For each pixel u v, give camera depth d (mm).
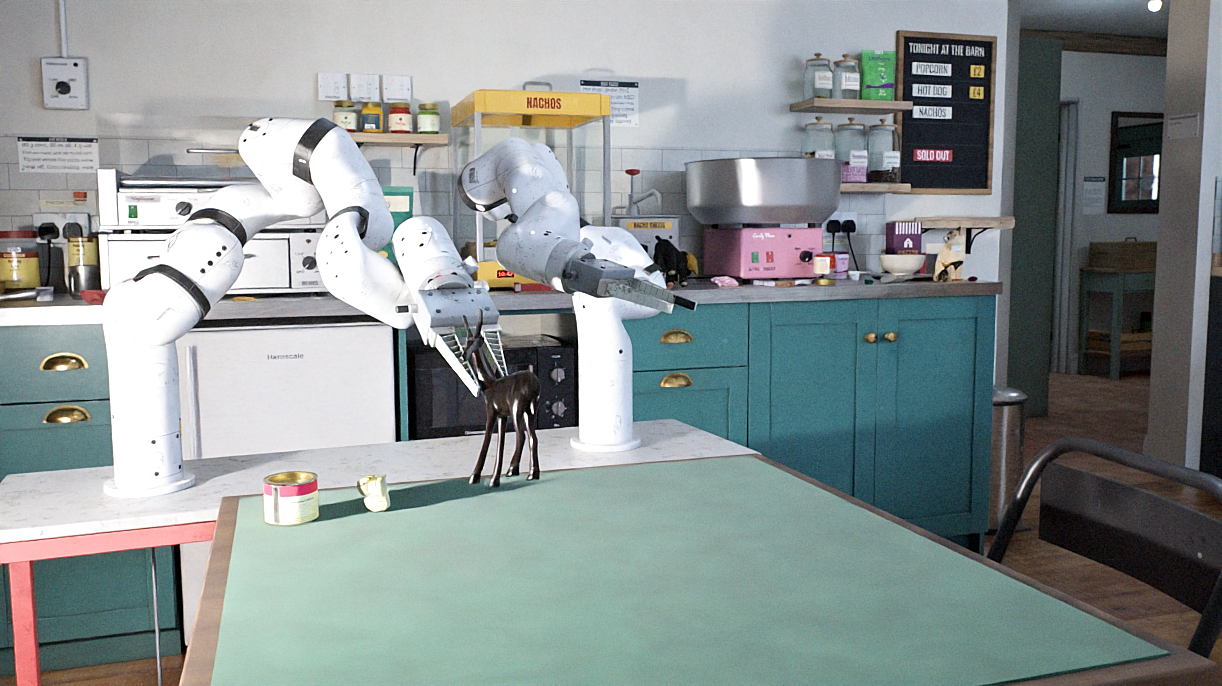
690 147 3419
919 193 3697
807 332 2938
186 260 1367
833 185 3025
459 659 795
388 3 3080
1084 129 7190
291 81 3016
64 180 2849
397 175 3130
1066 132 7231
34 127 2820
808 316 2926
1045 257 5608
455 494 1299
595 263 1375
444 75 3152
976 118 3752
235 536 1125
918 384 3073
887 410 3039
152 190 2496
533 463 1027
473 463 1600
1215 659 2473
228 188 1495
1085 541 1389
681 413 2840
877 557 1036
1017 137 5474
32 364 2318
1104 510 1355
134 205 2485
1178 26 4201
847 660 788
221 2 2937
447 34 3143
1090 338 7308
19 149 2805
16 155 2806
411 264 1209
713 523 1161
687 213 3439
